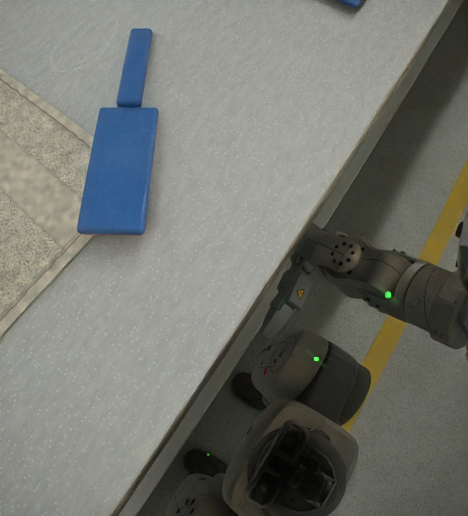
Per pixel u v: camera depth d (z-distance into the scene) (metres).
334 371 0.525
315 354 0.538
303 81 0.431
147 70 0.436
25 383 0.339
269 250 0.373
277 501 0.379
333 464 0.405
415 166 1.436
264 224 0.381
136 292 0.362
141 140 0.389
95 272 0.368
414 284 0.390
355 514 1.108
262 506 0.381
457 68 1.579
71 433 0.327
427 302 0.377
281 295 0.507
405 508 1.110
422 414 1.188
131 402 0.335
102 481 0.316
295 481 0.366
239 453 0.464
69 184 0.390
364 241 0.459
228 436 1.174
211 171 0.397
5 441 0.324
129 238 0.377
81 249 0.372
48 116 0.414
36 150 0.402
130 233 0.356
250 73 0.434
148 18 0.461
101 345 0.349
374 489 1.127
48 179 0.392
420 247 1.344
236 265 0.369
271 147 0.405
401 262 0.416
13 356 0.345
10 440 0.325
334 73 0.434
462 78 1.563
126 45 0.448
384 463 1.148
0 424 0.328
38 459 0.321
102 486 0.315
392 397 1.203
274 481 0.400
